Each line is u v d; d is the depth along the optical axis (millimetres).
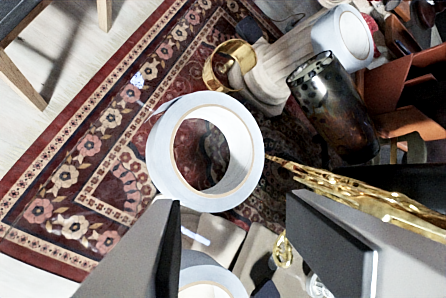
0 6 385
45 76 796
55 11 839
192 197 184
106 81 891
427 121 369
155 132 183
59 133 790
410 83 352
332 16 336
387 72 383
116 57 923
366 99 404
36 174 741
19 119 743
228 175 243
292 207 63
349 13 361
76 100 830
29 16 471
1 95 727
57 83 812
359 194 178
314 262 51
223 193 200
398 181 252
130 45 958
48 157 764
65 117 805
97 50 895
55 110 795
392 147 382
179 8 1102
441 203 214
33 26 797
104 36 916
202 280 179
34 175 738
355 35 391
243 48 260
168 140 181
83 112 836
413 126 397
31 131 753
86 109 843
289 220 65
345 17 371
